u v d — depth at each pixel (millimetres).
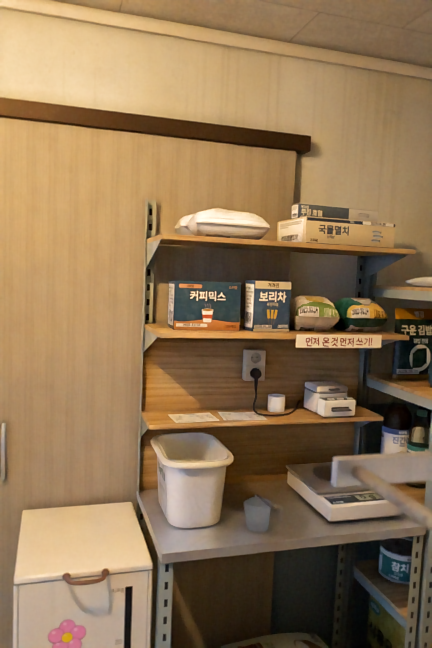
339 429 2094
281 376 2002
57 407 1823
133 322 1866
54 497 1850
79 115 1739
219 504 1650
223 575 2058
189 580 2021
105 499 1901
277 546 1568
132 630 1501
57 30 1746
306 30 1856
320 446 2078
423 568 1743
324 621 2255
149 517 1685
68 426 1840
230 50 1909
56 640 1443
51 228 1761
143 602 1502
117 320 1850
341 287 2123
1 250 1726
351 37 1895
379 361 2205
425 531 1712
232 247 1835
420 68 2108
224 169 1903
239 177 1921
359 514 1707
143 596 1500
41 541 1589
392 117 2112
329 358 2051
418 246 2203
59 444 1837
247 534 1600
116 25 1782
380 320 1822
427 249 2216
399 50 1984
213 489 1621
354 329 1815
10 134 1700
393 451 2030
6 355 1761
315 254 2078
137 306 1865
